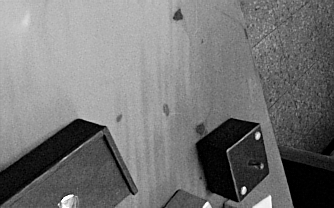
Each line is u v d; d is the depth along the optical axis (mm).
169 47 252
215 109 288
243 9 1536
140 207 253
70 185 188
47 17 198
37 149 198
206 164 282
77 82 213
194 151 279
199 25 268
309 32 1871
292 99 1844
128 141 240
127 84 235
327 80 2041
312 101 1966
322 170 897
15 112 193
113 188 205
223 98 293
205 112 282
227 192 278
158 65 248
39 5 194
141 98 243
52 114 206
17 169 187
